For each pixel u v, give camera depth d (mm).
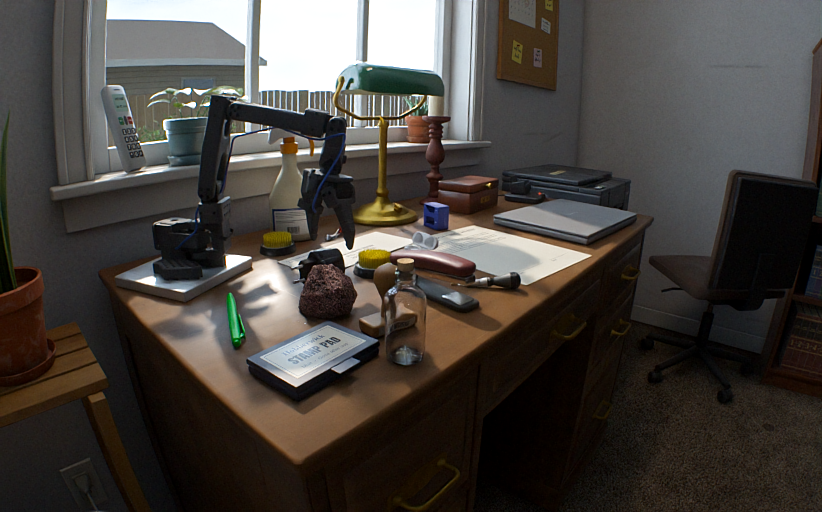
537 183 1446
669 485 1156
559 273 702
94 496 666
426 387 407
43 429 585
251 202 891
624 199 1610
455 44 1399
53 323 594
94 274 648
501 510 1109
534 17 1636
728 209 1313
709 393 1603
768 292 1459
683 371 1777
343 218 594
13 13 431
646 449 1327
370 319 489
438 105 1105
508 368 586
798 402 1469
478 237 887
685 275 1590
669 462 1252
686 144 1932
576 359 973
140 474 759
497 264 732
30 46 472
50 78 515
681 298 2106
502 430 1148
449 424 490
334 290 504
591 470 1248
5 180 400
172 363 473
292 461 298
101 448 619
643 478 1193
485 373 541
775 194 1262
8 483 520
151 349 528
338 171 619
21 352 416
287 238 756
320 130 562
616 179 1627
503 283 625
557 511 1102
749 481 1111
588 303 831
